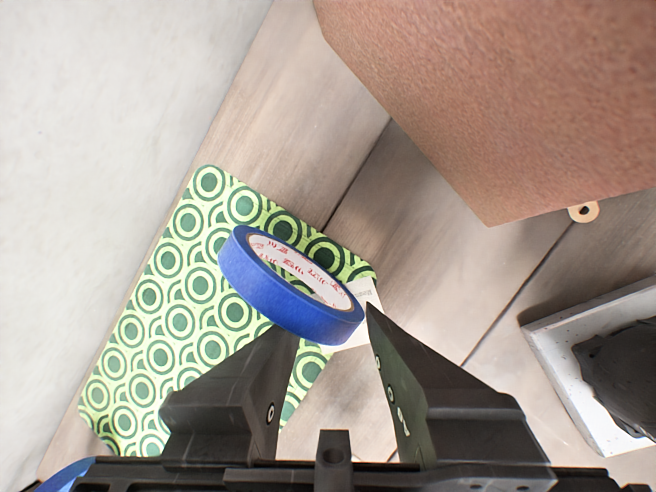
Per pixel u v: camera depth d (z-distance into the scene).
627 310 0.155
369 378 0.209
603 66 0.062
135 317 0.263
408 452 0.099
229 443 0.086
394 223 0.203
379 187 0.205
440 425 0.077
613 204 0.169
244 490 0.078
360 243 0.209
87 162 0.179
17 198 0.159
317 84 0.216
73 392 0.293
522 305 0.183
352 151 0.210
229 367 0.095
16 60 0.129
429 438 0.075
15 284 0.184
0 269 0.172
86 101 0.160
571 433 0.177
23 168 0.153
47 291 0.205
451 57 0.103
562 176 0.095
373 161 0.206
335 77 0.213
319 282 0.202
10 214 0.160
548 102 0.081
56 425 0.300
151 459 0.091
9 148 0.144
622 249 0.168
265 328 0.227
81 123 0.164
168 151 0.226
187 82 0.206
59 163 0.166
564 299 0.177
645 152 0.067
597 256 0.172
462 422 0.077
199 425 0.086
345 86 0.211
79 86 0.154
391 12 0.117
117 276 0.254
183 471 0.087
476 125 0.119
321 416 0.220
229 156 0.238
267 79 0.227
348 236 0.212
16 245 0.172
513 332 0.184
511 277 0.184
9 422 0.244
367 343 0.209
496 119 0.105
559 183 0.099
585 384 0.161
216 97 0.236
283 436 0.229
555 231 0.177
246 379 0.088
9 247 0.169
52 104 0.149
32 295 0.198
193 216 0.244
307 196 0.220
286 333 0.122
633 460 0.169
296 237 0.219
